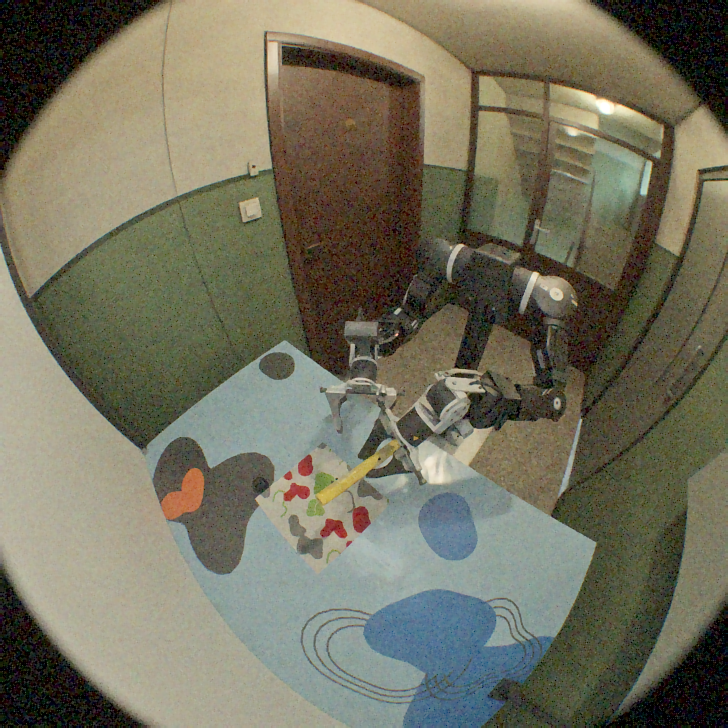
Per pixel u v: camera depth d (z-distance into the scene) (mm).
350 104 739
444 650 256
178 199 485
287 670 211
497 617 294
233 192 618
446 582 374
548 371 391
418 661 242
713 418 190
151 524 343
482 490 520
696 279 349
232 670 141
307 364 835
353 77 621
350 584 381
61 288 266
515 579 351
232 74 286
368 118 858
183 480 515
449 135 1187
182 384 822
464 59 679
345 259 1354
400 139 1084
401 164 1216
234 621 279
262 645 249
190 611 218
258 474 556
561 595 287
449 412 352
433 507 502
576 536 385
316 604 343
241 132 485
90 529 143
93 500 196
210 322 821
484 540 432
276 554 417
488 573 375
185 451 580
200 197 539
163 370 726
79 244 270
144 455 545
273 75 374
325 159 882
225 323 875
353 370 506
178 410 845
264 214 761
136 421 677
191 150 408
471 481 539
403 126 1012
